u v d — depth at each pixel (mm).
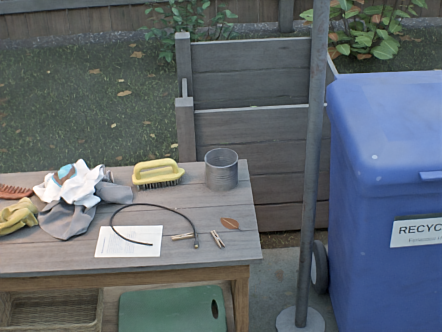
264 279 2466
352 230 1819
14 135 3362
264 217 2598
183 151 2362
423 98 1804
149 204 1898
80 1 4150
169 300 2167
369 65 3894
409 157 1587
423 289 1918
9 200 1939
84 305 2183
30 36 4312
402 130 1670
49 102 3606
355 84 1884
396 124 1694
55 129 3396
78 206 1822
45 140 3311
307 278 2109
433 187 1619
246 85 2900
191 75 2826
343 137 1745
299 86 2919
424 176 1563
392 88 1855
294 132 2367
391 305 1957
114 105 3581
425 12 4384
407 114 1734
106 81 3819
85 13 4245
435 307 1984
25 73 3951
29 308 2177
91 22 4284
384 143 1626
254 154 2414
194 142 2342
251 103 2956
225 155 1990
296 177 2489
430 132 1658
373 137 1656
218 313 2148
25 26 4264
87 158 3165
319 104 1721
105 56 4100
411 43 4144
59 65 4022
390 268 1840
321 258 2281
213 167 1903
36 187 1920
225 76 2866
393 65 3889
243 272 1777
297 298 2181
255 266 2526
